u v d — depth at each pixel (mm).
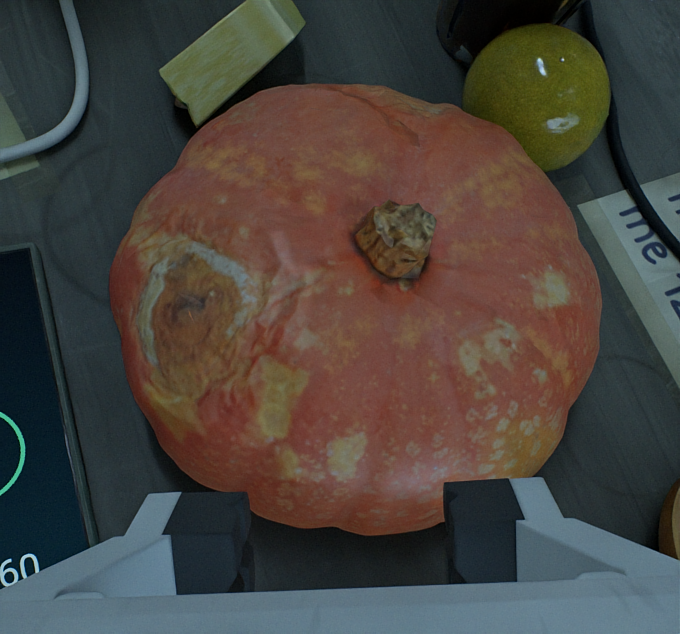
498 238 320
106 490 355
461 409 300
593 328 333
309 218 305
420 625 80
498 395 302
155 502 132
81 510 341
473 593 86
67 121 405
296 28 406
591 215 456
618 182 468
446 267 311
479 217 320
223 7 459
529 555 119
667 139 487
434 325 302
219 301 296
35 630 82
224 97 402
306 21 466
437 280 309
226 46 393
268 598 87
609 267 446
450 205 320
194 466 305
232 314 294
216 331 294
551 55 396
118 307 318
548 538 115
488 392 301
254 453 294
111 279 325
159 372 301
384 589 88
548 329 315
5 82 416
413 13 483
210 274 300
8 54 422
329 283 297
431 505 309
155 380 302
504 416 304
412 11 484
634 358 429
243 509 133
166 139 422
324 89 341
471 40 454
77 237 394
